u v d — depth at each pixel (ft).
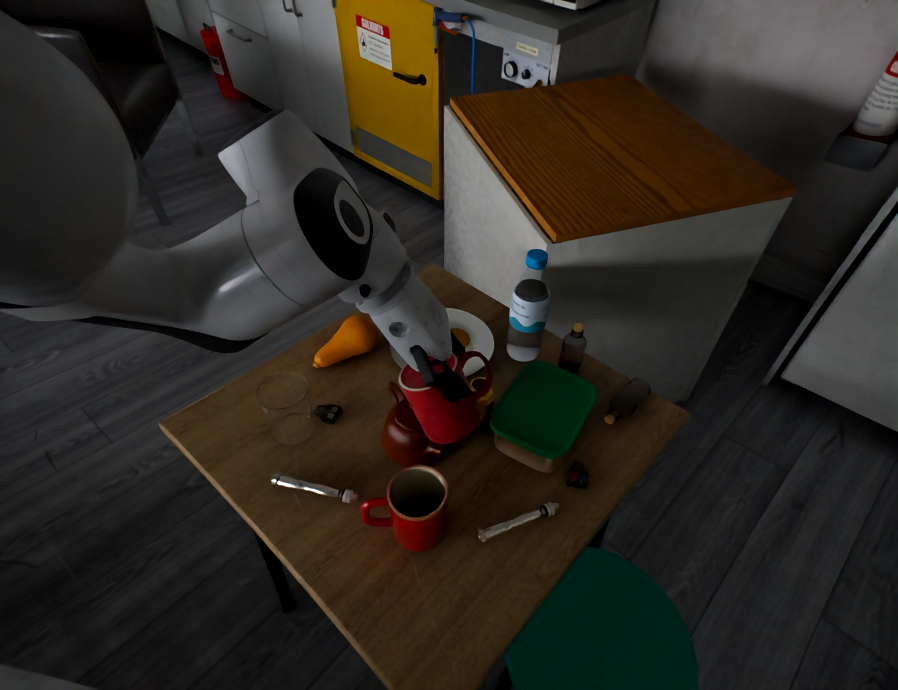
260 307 1.488
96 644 4.466
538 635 3.120
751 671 4.439
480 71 7.808
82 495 5.305
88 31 8.235
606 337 4.996
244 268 1.430
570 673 3.004
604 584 3.323
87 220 0.819
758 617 4.705
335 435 2.857
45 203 0.759
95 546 4.976
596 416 2.992
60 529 5.085
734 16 6.663
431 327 1.999
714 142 4.992
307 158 1.570
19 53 0.740
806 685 4.408
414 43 7.286
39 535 5.051
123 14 8.277
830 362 5.861
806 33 6.333
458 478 2.696
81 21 8.163
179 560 4.885
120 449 5.648
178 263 1.469
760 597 4.814
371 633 2.213
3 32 0.739
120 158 0.844
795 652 4.552
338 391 3.065
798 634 4.641
